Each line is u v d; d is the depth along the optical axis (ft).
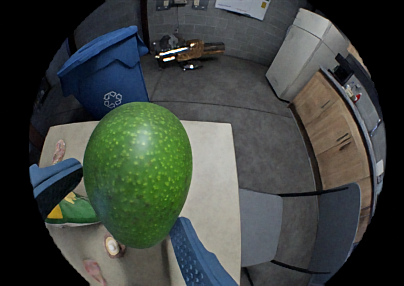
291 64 3.797
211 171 0.747
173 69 5.067
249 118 4.306
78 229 0.382
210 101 4.362
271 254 1.245
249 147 3.749
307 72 3.397
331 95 2.506
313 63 2.869
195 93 4.445
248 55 6.587
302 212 3.015
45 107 2.825
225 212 0.650
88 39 2.902
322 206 0.948
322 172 3.106
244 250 1.238
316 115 3.405
